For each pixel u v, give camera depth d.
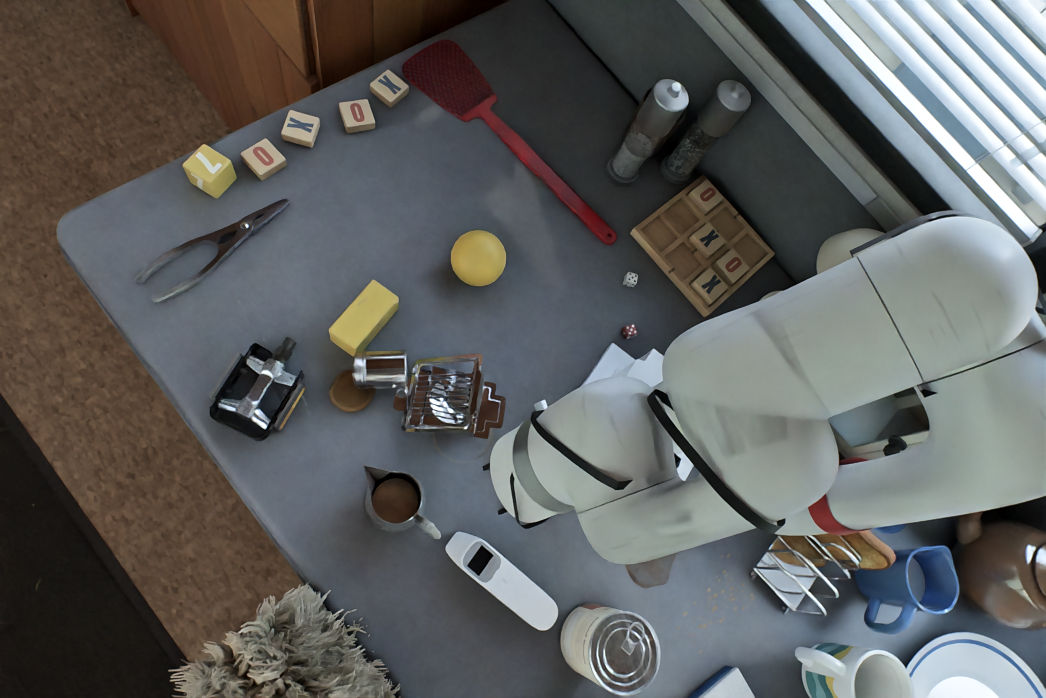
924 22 0.651
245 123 1.381
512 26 0.982
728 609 0.773
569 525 0.759
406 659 0.672
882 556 0.716
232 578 1.307
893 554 0.715
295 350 0.746
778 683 0.759
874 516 0.446
